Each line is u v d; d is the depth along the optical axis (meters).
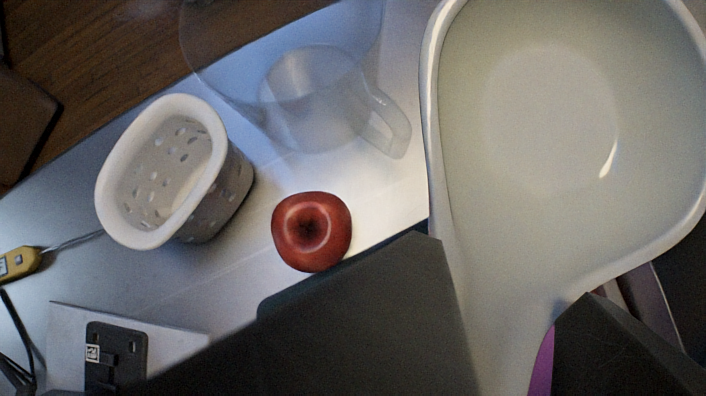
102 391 0.372
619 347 0.053
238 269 0.421
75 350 0.413
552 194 0.114
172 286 0.424
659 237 0.089
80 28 1.528
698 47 0.081
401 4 0.449
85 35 1.519
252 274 0.420
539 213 0.111
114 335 0.402
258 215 0.427
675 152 0.096
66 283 0.434
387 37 0.444
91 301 0.429
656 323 0.307
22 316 0.434
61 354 0.414
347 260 0.413
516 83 0.112
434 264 0.055
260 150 0.437
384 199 0.420
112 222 0.315
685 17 0.080
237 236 0.426
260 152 0.437
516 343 0.074
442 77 0.100
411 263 0.052
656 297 0.295
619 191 0.108
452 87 0.106
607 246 0.097
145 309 0.423
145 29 1.492
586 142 0.111
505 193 0.111
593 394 0.054
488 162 0.114
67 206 0.447
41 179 0.456
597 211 0.108
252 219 0.427
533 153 0.113
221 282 0.421
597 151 0.111
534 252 0.099
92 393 0.359
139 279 0.428
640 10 0.090
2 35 1.580
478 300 0.081
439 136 0.090
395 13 0.448
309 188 0.427
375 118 0.432
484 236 0.097
